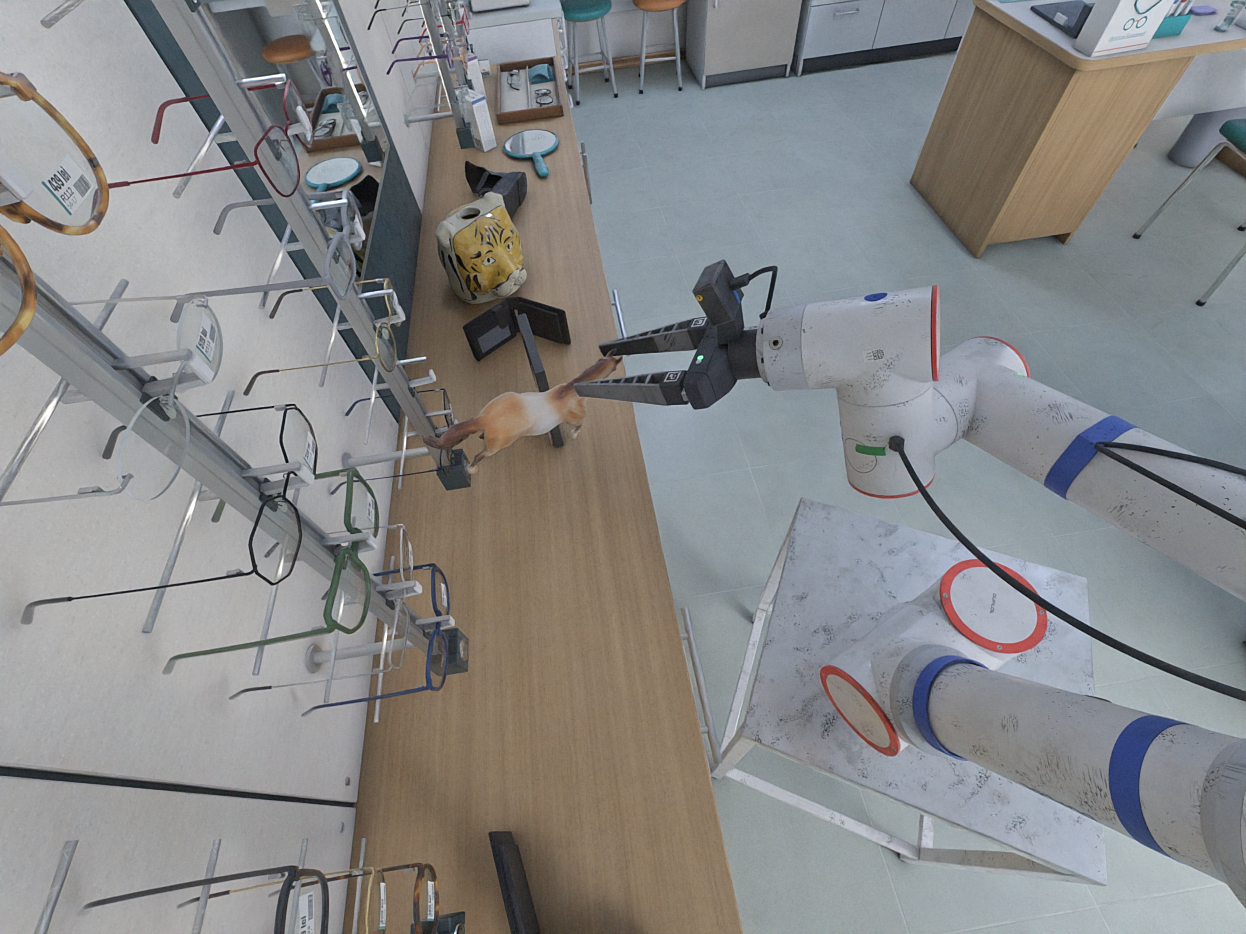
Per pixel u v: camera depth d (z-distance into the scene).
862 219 2.556
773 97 3.314
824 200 2.665
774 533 1.682
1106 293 2.168
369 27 1.117
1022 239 2.295
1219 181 2.528
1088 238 2.365
